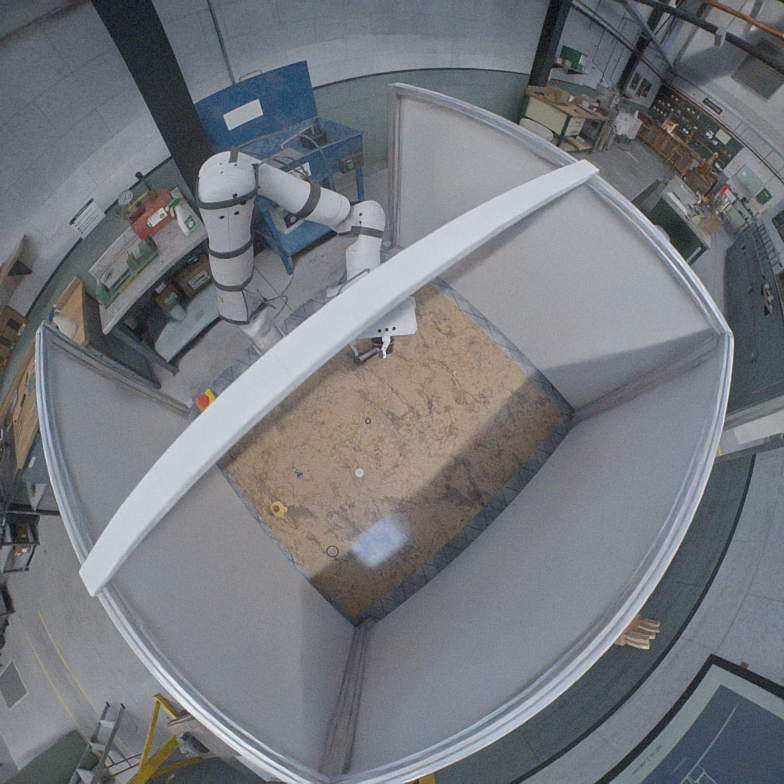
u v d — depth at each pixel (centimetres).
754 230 165.2
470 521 88.3
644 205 258.9
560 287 67.8
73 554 147.5
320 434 94.8
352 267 59.3
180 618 30.6
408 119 57.2
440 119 51.3
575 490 59.3
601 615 21.5
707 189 167.3
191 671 22.7
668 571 78.9
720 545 56.1
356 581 83.6
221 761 87.4
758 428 133.5
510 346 102.4
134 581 27.8
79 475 29.9
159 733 94.6
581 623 25.6
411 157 70.0
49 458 23.2
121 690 106.6
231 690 25.0
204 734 69.6
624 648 64.9
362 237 56.5
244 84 88.2
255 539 77.5
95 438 39.8
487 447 93.7
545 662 24.0
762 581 24.8
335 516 88.7
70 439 31.6
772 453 47.2
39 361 27.5
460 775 47.2
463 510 89.0
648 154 348.8
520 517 73.7
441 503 89.6
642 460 42.5
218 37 46.5
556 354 87.1
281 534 87.0
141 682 117.0
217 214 34.5
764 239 133.8
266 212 147.3
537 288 75.1
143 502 21.3
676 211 140.3
